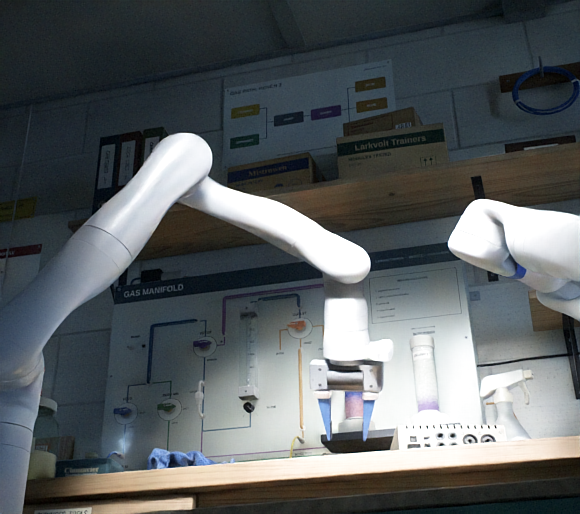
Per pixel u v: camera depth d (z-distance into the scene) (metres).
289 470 1.355
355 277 1.429
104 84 2.655
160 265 2.275
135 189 1.333
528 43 2.300
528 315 1.941
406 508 0.781
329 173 2.271
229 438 1.872
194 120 2.486
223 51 2.534
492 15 2.362
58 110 2.654
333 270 1.427
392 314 1.909
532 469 1.295
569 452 1.256
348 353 1.457
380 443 1.720
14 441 1.138
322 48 2.474
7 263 2.415
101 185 2.191
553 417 1.819
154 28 2.446
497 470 1.309
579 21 2.289
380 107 2.327
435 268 1.934
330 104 2.378
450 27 2.397
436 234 2.100
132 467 1.901
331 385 1.489
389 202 2.045
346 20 2.426
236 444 1.861
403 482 1.337
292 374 1.904
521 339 1.918
